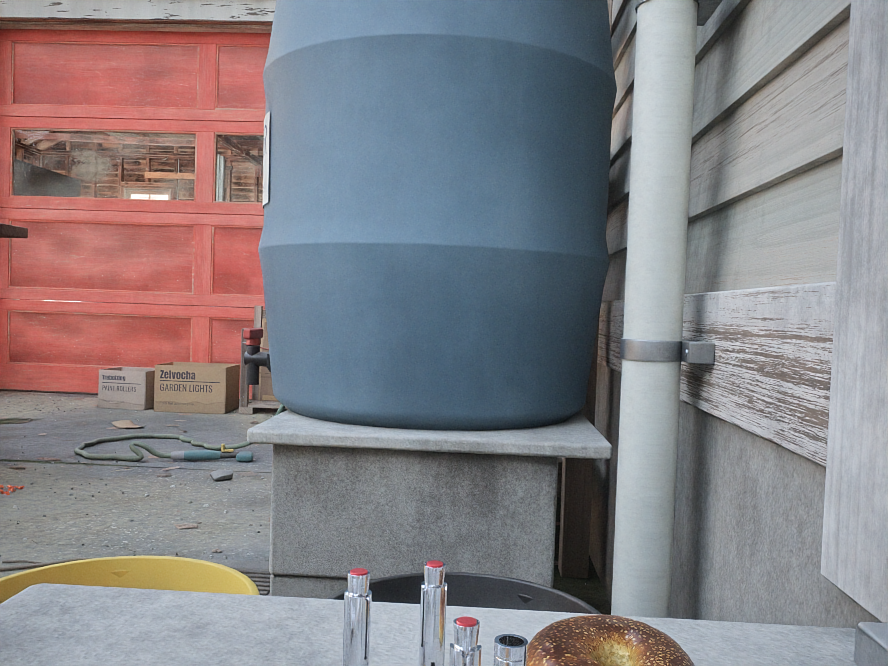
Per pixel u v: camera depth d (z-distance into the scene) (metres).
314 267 1.126
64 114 4.588
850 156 0.575
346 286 1.103
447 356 1.092
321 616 0.540
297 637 0.504
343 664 0.427
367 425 1.144
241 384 4.061
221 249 4.575
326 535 1.105
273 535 1.109
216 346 4.596
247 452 2.865
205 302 4.579
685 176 0.945
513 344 1.115
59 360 4.652
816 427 0.631
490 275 1.086
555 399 1.182
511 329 1.110
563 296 1.153
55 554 1.755
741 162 0.907
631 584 0.960
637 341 0.949
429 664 0.441
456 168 1.070
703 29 1.093
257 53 4.525
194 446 3.118
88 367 4.631
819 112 0.696
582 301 1.194
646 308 0.947
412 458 1.094
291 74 1.156
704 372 0.958
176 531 1.962
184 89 4.556
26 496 2.251
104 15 4.411
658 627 0.541
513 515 1.089
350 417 1.139
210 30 4.491
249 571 1.555
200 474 2.618
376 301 1.090
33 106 4.597
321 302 1.128
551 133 1.116
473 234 1.073
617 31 1.913
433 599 0.440
